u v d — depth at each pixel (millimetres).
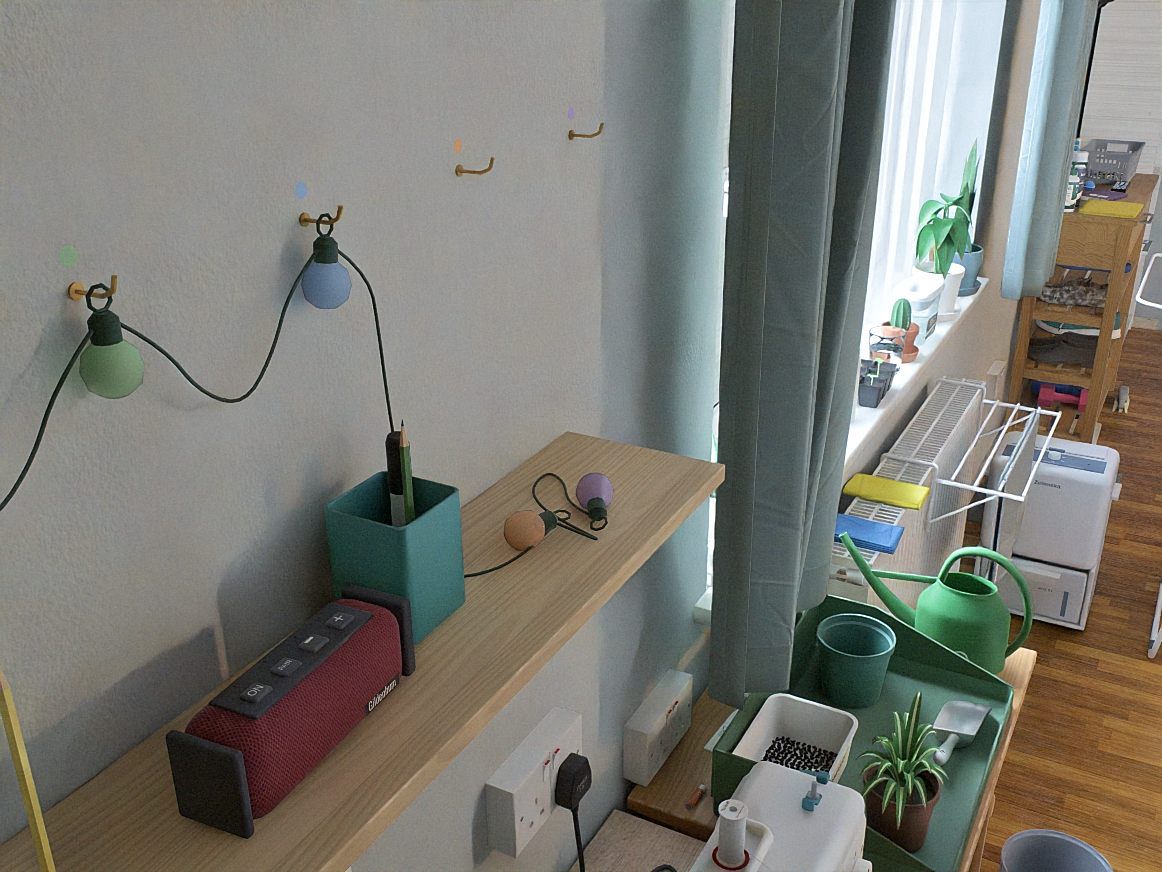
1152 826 2527
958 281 2811
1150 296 5461
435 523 845
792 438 1355
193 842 678
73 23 622
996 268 3546
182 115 696
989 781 1556
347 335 870
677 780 1561
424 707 790
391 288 907
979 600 1733
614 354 1285
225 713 677
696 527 1626
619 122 1191
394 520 889
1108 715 2873
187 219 714
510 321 1075
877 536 2143
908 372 2525
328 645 736
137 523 725
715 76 1386
